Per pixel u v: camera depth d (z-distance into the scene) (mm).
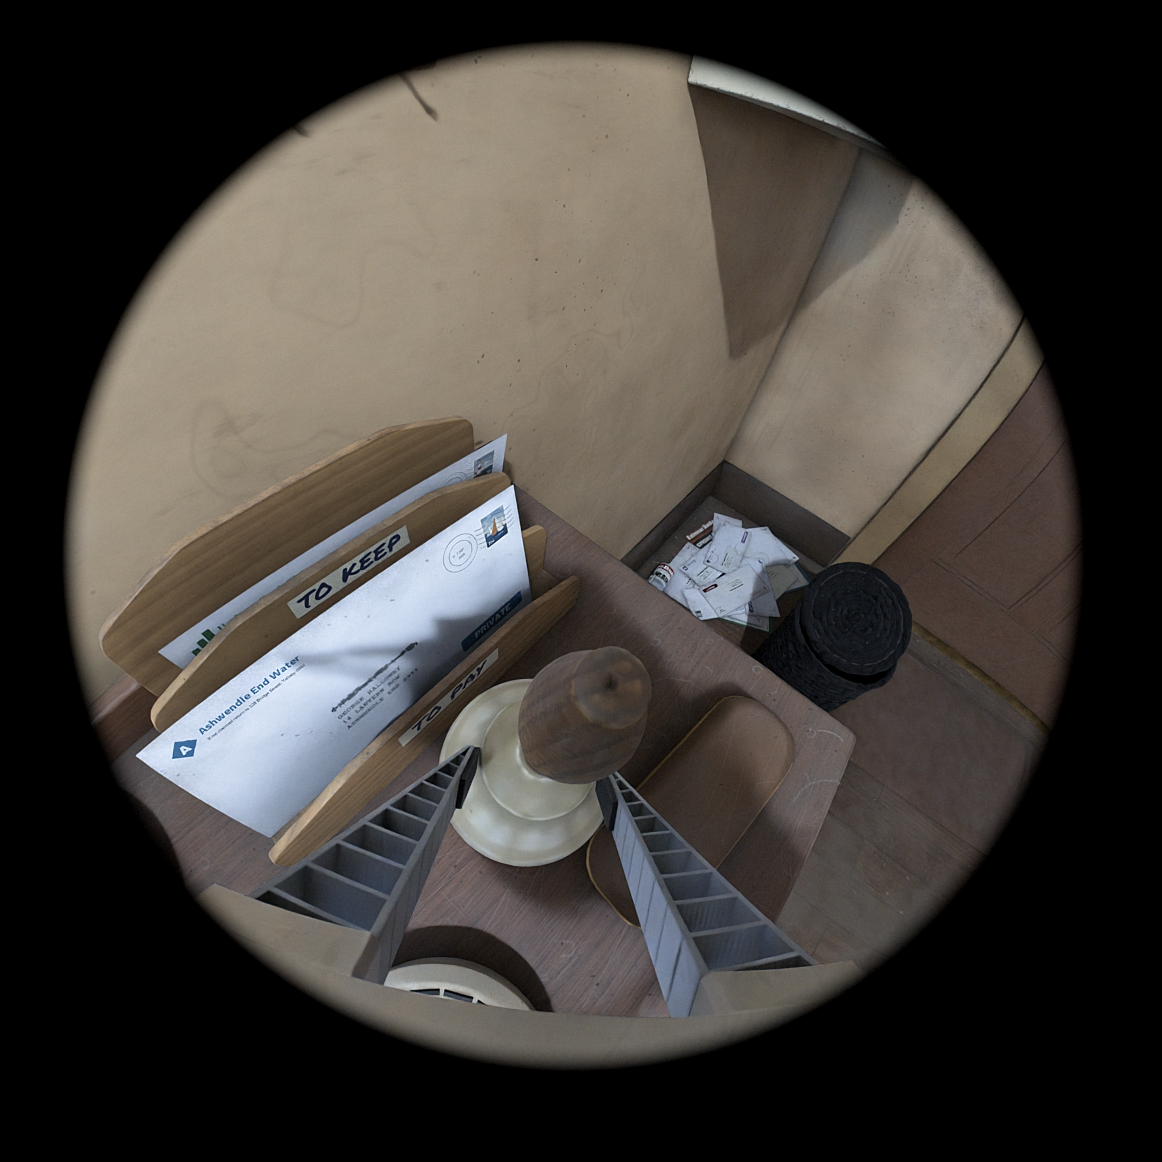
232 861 218
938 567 1238
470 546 256
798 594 1406
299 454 290
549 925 227
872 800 1027
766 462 1438
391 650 240
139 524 224
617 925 231
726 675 336
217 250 180
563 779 85
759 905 243
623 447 745
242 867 218
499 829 172
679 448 1018
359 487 260
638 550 1255
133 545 227
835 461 1283
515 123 257
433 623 258
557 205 331
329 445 306
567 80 258
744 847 263
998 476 999
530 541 311
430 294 297
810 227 835
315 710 214
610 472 765
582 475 680
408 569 227
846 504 1333
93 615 221
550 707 75
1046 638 1096
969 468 1042
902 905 870
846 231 934
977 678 1290
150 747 150
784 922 847
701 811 238
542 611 299
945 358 947
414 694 273
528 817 148
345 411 300
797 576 1445
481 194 276
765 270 779
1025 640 1143
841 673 1057
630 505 976
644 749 295
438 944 214
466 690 271
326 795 206
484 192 277
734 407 1214
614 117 311
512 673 316
